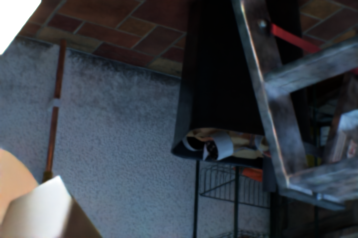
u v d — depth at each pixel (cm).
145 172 278.2
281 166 167.2
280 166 167.4
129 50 277.4
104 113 277.4
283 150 168.3
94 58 281.9
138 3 244.8
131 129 280.8
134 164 277.0
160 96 291.4
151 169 279.8
